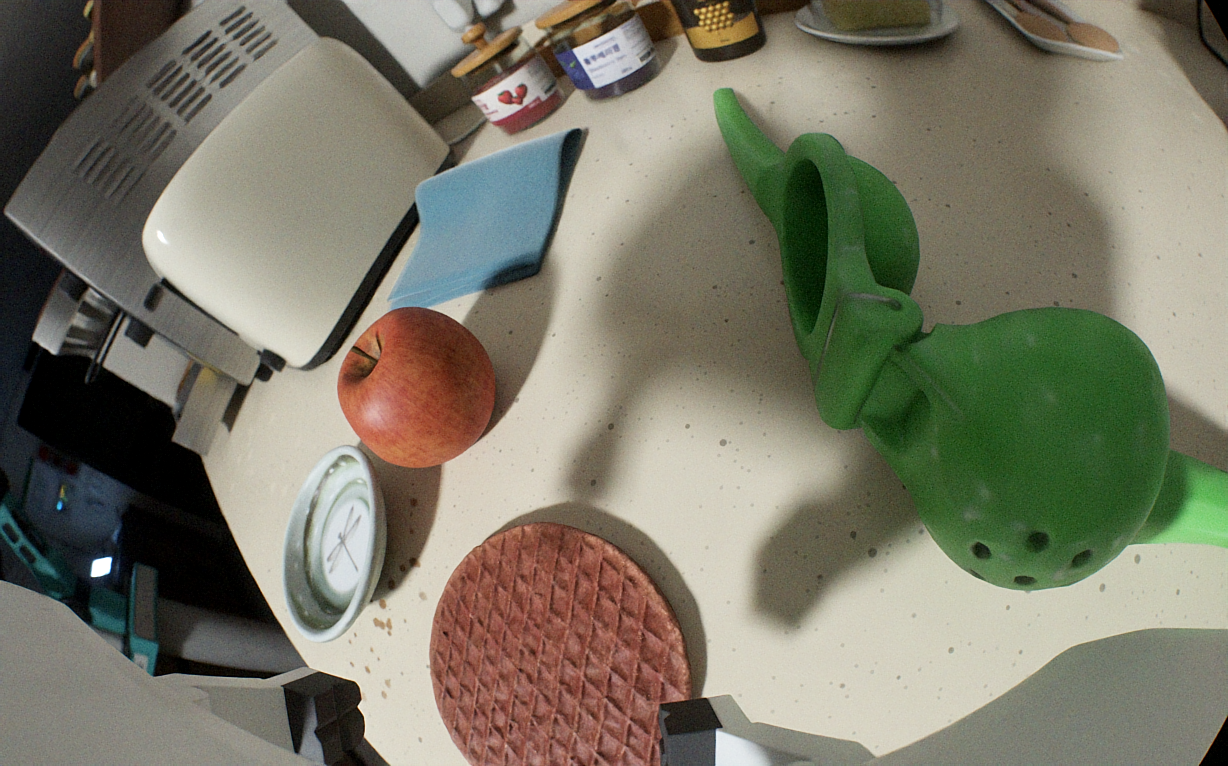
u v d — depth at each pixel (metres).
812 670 0.077
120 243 0.216
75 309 0.215
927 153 0.123
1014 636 0.052
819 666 0.077
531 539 0.128
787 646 0.083
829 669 0.075
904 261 0.073
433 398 0.134
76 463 1.401
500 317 0.201
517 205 0.231
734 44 0.215
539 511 0.138
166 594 1.217
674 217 0.175
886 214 0.071
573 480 0.138
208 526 2.369
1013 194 0.095
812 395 0.111
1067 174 0.081
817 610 0.084
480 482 0.158
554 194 0.223
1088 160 0.075
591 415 0.147
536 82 0.286
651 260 0.169
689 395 0.132
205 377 0.373
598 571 0.111
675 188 0.185
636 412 0.139
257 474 0.294
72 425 2.469
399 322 0.137
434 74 0.502
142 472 3.335
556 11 0.216
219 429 0.466
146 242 0.169
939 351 0.053
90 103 0.141
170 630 0.608
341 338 0.294
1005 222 0.094
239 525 0.277
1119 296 0.060
